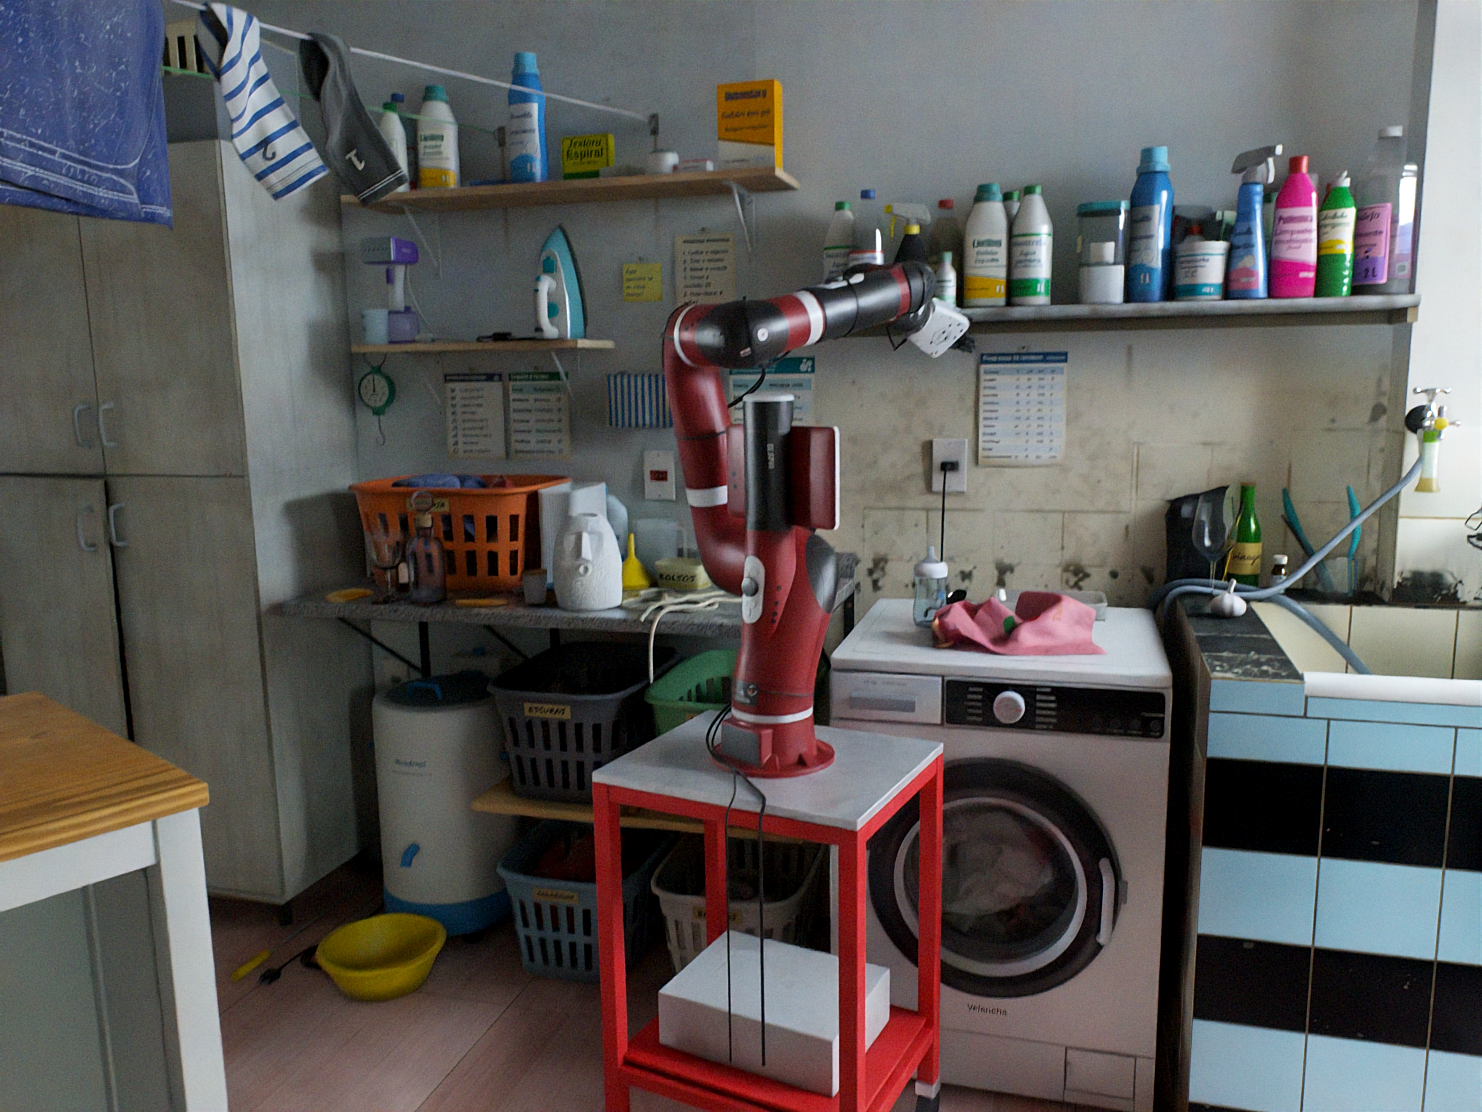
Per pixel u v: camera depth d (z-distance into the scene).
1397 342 2.314
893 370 2.649
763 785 1.814
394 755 2.727
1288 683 1.769
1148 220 2.326
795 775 1.847
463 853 2.756
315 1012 2.521
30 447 2.827
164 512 2.745
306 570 2.890
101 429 2.710
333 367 2.970
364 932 2.727
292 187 1.450
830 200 2.627
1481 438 2.213
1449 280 2.189
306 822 2.920
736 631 2.276
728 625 2.279
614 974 1.931
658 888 2.507
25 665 2.937
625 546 2.826
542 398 2.902
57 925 1.556
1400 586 2.294
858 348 2.664
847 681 2.125
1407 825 1.753
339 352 2.992
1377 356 2.367
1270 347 2.420
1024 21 2.452
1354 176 2.326
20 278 2.753
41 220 2.708
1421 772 1.737
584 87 2.747
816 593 1.867
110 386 2.730
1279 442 2.444
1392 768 1.746
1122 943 2.063
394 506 2.663
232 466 2.669
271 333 2.738
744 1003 1.939
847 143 2.596
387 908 2.845
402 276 2.865
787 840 2.373
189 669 2.800
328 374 2.951
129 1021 1.526
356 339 3.031
